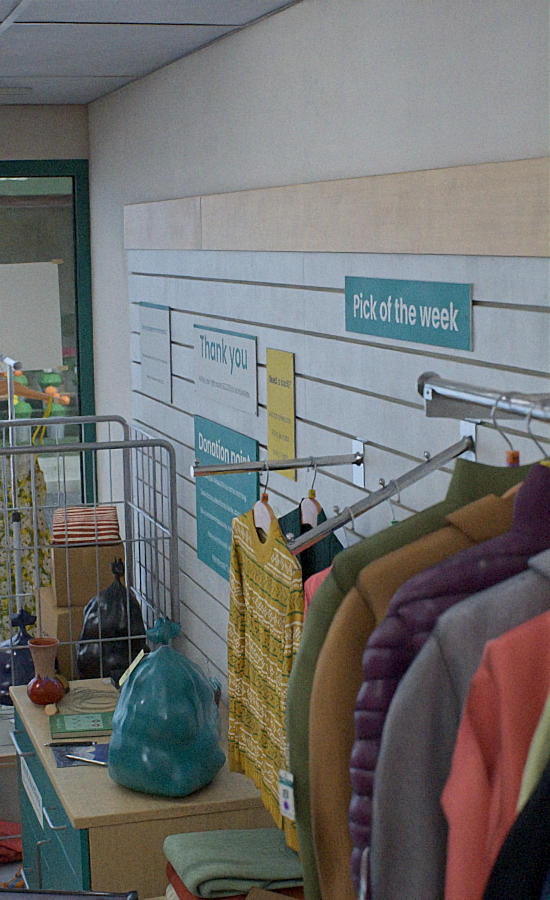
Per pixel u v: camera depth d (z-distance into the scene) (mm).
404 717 1419
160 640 3555
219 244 4015
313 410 3391
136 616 4732
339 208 3115
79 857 3473
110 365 5687
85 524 4912
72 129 5848
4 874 4920
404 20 2798
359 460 3113
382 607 1622
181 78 4426
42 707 4256
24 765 4348
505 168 2374
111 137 5447
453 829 1342
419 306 2764
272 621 3043
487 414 1981
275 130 3593
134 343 5168
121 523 5659
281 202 3484
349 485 3200
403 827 1443
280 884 3170
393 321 2890
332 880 1679
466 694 1421
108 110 5475
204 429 4288
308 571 3206
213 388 4184
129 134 5152
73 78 4905
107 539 4883
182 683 3544
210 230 4094
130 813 3462
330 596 1710
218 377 4127
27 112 5787
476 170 2476
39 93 5364
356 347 3104
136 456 5079
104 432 5878
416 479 2571
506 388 2450
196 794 3570
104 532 4895
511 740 1309
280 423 3614
